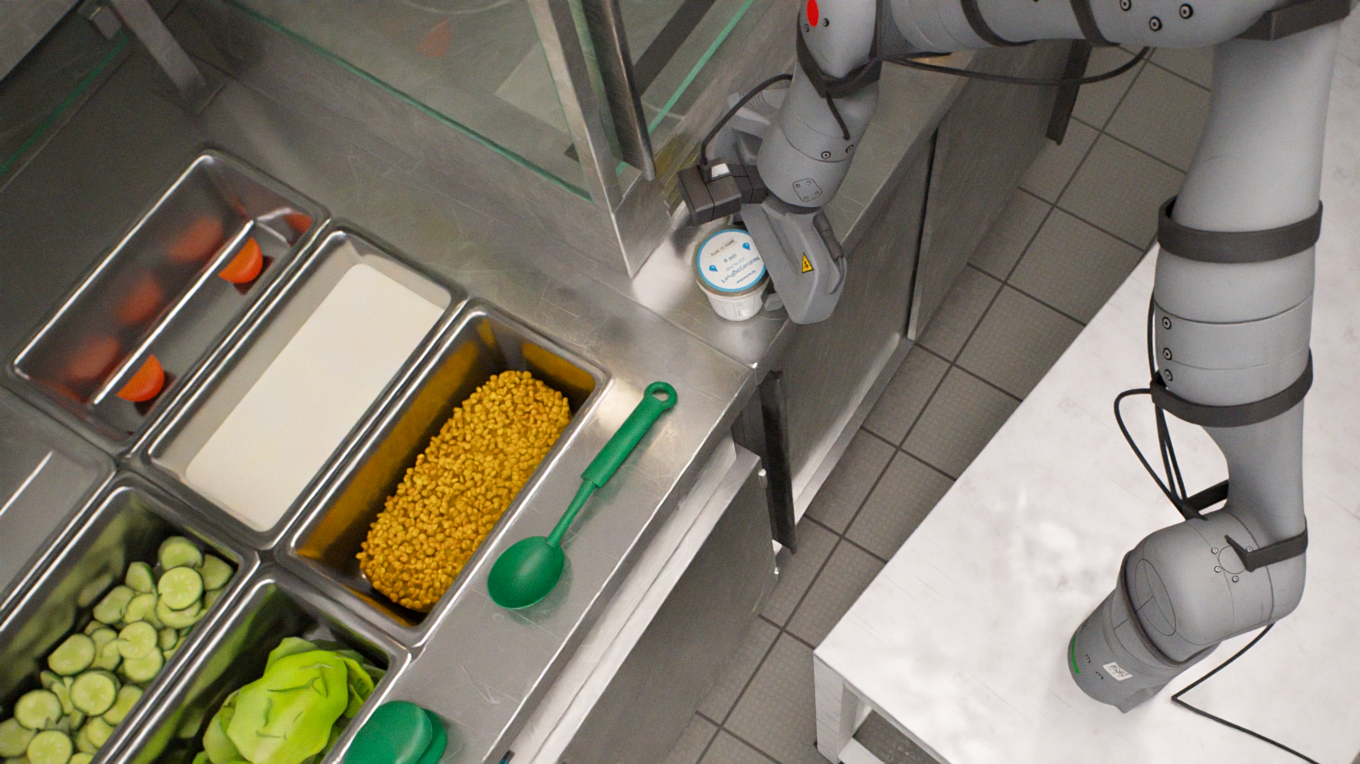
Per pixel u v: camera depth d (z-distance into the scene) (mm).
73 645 1075
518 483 1112
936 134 1408
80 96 1182
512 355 1158
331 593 1023
